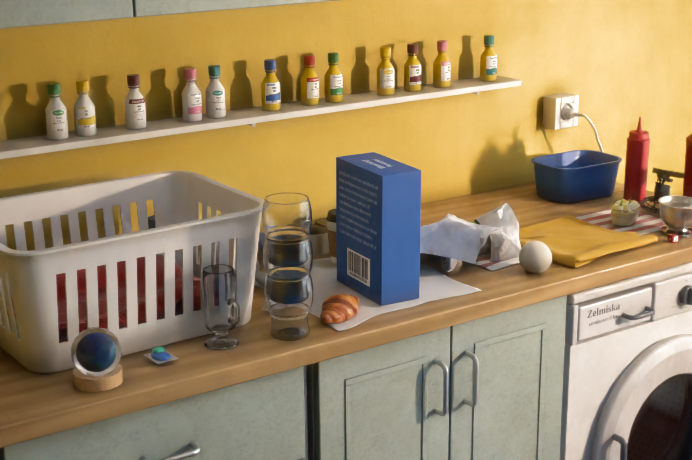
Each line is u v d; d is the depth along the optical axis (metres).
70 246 1.935
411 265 2.305
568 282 2.436
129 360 2.059
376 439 2.274
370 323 2.213
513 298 2.360
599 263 2.528
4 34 2.312
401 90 2.829
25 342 1.988
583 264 2.517
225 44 2.581
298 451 2.176
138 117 2.431
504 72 3.037
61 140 2.352
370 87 2.818
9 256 1.931
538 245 2.447
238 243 2.136
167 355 2.041
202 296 2.128
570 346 2.522
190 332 2.137
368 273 2.318
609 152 3.316
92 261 1.979
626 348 2.623
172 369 2.020
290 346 2.111
